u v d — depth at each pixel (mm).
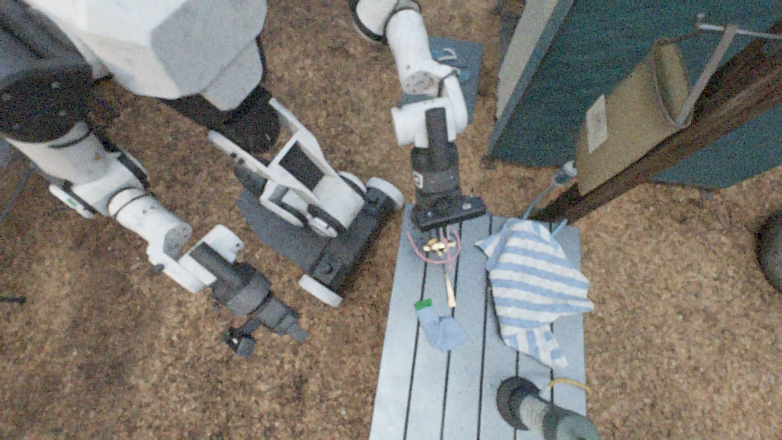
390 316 736
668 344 1346
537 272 726
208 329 1394
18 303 1423
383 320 1397
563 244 787
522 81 1172
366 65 1879
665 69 670
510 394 659
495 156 1560
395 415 669
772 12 773
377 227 1352
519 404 606
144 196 594
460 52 1888
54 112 383
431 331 701
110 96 1833
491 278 730
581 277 734
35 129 378
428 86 570
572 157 1481
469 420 664
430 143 495
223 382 1323
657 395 1282
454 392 682
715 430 1237
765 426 1237
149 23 375
